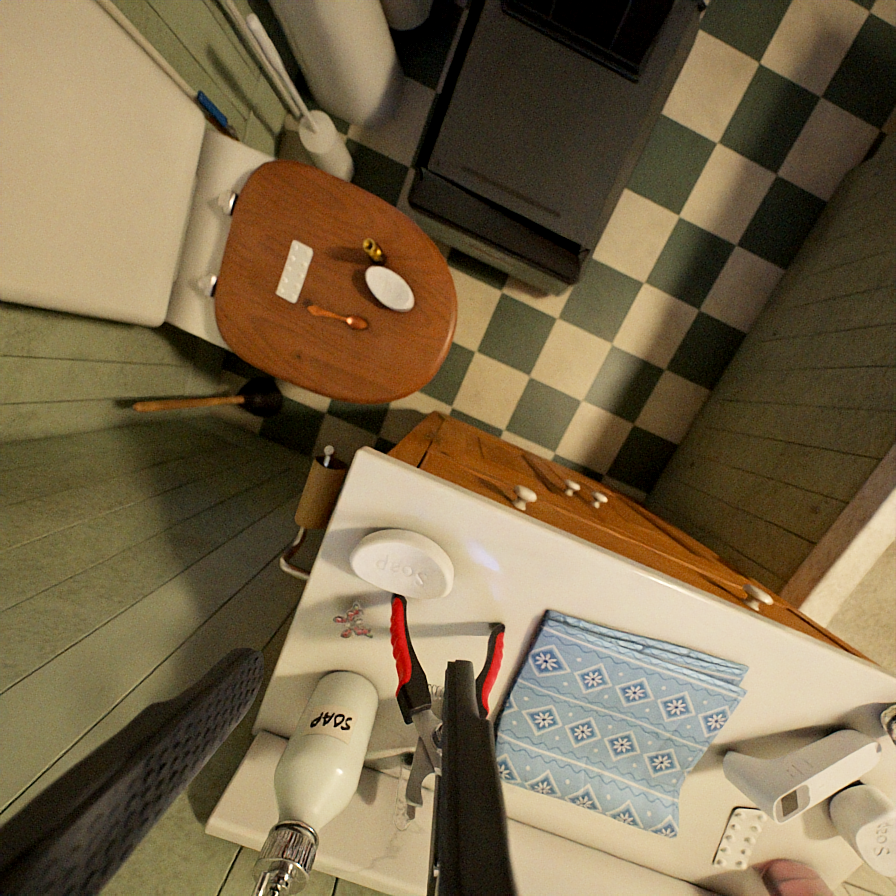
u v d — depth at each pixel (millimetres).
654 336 994
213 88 695
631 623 306
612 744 330
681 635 308
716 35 829
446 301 570
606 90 641
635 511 806
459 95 650
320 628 318
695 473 926
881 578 895
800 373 754
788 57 835
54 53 362
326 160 819
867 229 744
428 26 833
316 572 304
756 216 916
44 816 68
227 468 839
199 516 638
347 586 306
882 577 894
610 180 676
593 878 347
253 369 1053
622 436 1066
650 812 324
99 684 347
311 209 542
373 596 308
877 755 308
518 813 366
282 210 544
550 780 323
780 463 713
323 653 324
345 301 573
